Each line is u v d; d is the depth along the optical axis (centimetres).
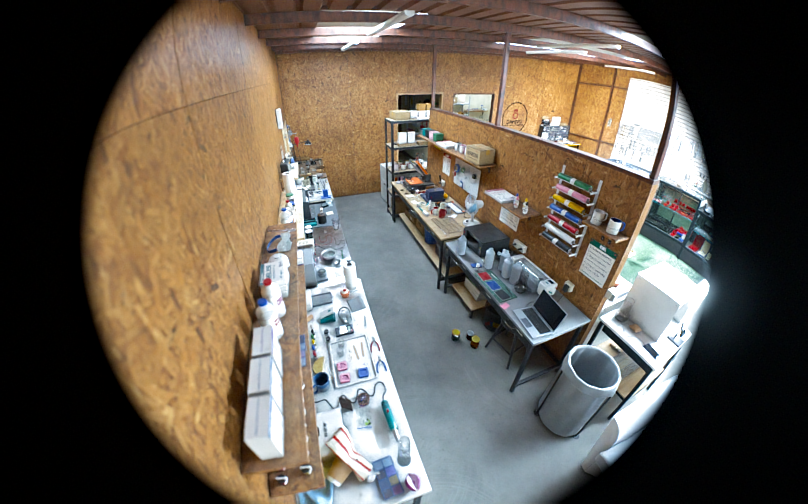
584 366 204.7
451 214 370.3
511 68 602.4
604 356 188.5
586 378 207.9
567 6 158.2
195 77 86.5
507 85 620.0
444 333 299.1
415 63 538.4
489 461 189.7
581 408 177.2
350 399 151.0
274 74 402.9
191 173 77.8
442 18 226.2
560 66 635.4
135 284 44.7
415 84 558.9
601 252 196.7
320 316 198.4
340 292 220.8
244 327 104.0
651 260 401.2
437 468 187.6
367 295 351.2
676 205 406.5
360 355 176.1
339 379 161.4
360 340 186.3
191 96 82.3
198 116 87.6
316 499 105.5
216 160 102.4
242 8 174.7
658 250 424.3
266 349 86.8
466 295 330.0
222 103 117.9
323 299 219.3
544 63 619.5
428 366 264.9
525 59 601.2
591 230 203.3
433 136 404.9
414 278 379.0
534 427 209.5
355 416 142.6
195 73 86.6
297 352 103.0
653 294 183.9
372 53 506.1
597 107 635.8
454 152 349.1
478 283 267.5
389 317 319.6
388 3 184.1
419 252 432.8
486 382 248.3
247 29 196.9
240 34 168.9
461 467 187.4
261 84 251.3
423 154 776.6
